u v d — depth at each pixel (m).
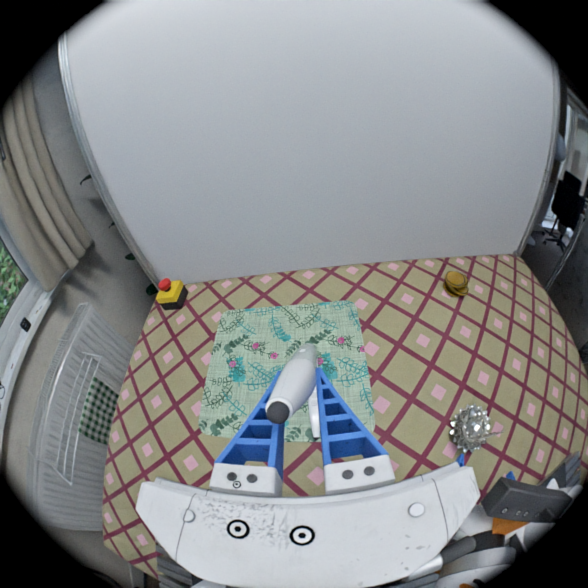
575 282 0.565
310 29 0.184
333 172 0.412
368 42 0.196
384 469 0.061
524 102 0.168
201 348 0.479
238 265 0.599
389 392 0.354
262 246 0.553
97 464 0.436
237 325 0.510
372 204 0.463
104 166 0.340
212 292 0.604
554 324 0.318
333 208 0.475
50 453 0.246
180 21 0.131
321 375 0.126
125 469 0.267
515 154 0.290
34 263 0.358
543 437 0.167
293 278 0.594
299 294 0.551
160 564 0.102
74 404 0.459
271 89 0.283
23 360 0.318
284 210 0.480
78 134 0.239
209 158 0.380
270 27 0.180
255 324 0.505
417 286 0.511
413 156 0.368
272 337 0.474
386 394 0.352
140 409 0.375
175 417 0.364
